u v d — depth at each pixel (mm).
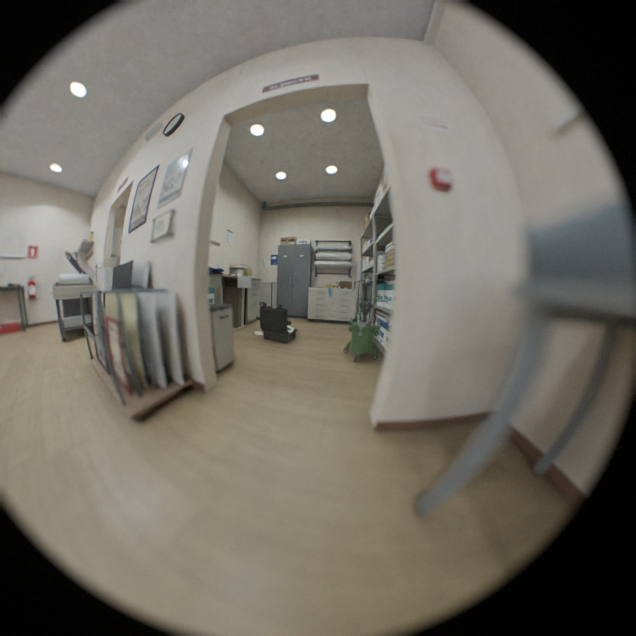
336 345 1811
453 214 385
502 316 352
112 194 1184
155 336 657
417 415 509
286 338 1845
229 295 2402
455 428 422
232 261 2907
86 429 262
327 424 643
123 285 782
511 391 107
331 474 375
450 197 375
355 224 3283
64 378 426
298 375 1140
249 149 1818
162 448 377
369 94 388
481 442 125
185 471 318
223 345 1115
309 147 1800
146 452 328
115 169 1205
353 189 2878
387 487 281
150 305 660
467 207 356
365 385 966
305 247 3286
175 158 731
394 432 526
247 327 2547
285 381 1051
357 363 1320
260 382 1020
